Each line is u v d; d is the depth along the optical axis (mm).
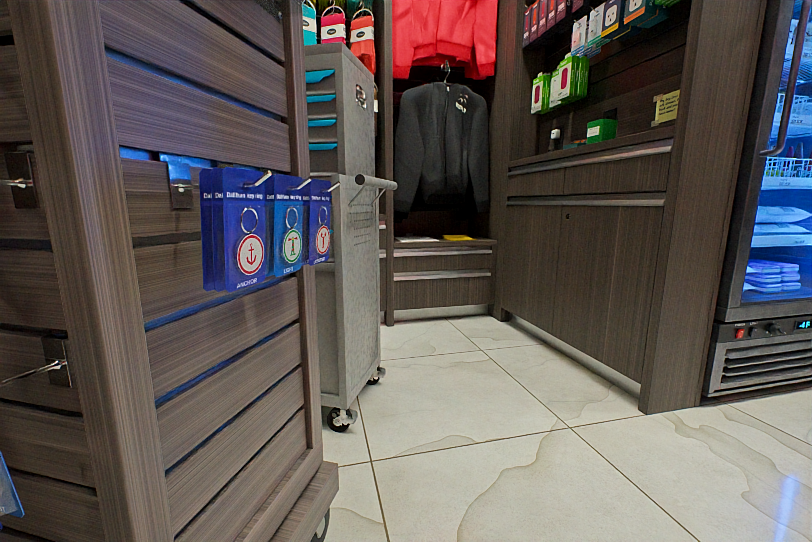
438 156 1914
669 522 778
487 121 2014
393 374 1452
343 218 970
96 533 343
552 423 1128
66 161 254
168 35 334
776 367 1246
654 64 1279
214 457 416
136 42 305
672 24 1210
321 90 975
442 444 1029
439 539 737
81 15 255
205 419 400
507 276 1991
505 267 2008
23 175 280
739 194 1085
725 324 1156
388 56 1762
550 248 1614
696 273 1112
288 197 406
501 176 2007
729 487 874
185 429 374
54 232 269
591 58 1563
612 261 1277
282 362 543
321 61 956
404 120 1885
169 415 354
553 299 1609
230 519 447
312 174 1021
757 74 1029
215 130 394
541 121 1922
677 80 1202
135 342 304
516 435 1070
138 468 312
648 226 1133
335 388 1067
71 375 311
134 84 305
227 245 322
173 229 349
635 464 951
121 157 298
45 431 334
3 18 260
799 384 1376
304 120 549
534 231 1726
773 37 990
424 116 1923
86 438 321
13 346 323
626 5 1213
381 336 1869
